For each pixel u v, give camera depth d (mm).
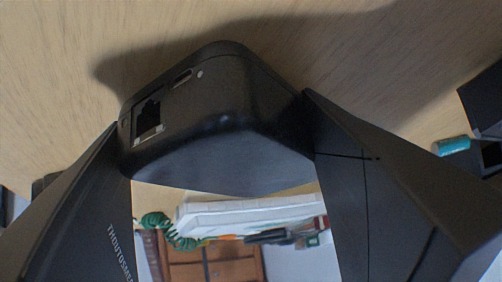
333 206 82
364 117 135
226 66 64
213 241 1410
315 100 85
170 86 72
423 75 100
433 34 74
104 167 76
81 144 118
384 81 103
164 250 1288
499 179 183
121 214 82
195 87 65
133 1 54
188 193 218
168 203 274
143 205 273
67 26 54
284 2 62
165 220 307
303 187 256
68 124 98
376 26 72
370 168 55
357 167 61
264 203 233
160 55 74
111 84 81
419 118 148
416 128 165
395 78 101
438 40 77
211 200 222
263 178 104
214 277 1328
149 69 78
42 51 58
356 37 76
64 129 101
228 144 67
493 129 100
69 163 138
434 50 83
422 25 70
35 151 116
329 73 94
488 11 59
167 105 70
